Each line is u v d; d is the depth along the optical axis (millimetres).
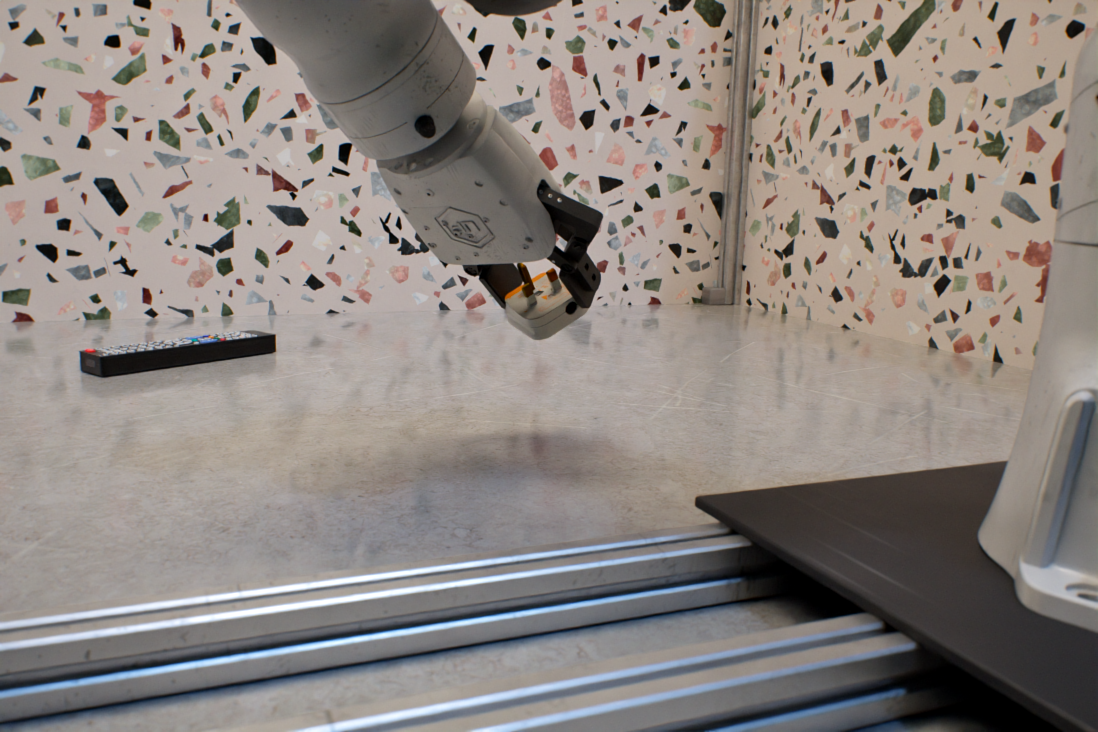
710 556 450
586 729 309
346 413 810
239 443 712
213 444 708
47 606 439
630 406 862
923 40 1217
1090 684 321
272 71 1305
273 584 397
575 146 1490
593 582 428
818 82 1409
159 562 492
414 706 308
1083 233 392
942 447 752
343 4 495
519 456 697
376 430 758
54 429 737
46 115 1213
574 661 402
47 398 835
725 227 1605
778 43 1492
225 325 1258
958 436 787
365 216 1387
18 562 488
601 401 879
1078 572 386
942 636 353
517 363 1050
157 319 1294
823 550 433
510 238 629
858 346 1222
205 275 1320
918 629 359
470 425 781
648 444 738
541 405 857
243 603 379
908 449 743
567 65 1461
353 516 566
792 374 1029
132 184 1265
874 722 358
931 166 1215
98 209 1255
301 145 1336
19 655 343
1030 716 369
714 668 337
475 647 411
